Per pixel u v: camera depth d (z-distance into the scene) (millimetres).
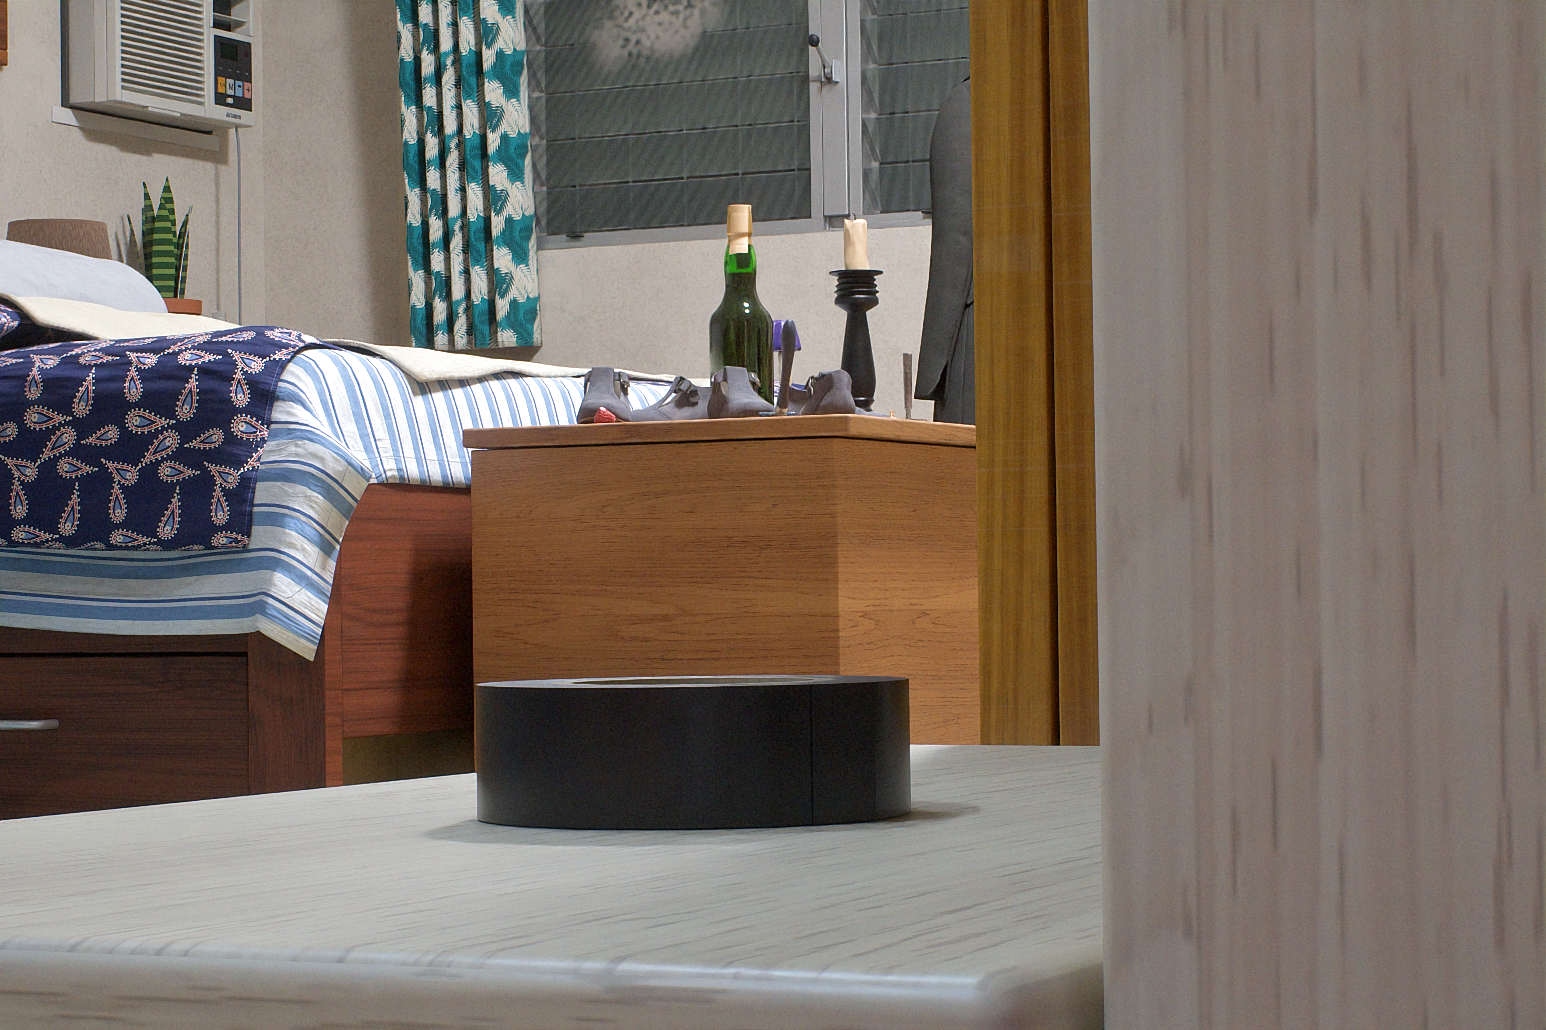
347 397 3873
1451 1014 285
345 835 471
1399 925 287
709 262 6726
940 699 3971
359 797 560
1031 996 292
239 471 3792
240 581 3779
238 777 3850
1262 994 292
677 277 6756
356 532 3823
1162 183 297
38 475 3911
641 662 3839
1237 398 294
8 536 3909
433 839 460
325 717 3761
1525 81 283
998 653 777
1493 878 284
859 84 6598
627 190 6819
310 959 319
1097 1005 304
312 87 7133
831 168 6616
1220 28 295
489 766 490
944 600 3987
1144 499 297
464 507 4026
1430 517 286
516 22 6821
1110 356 299
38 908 365
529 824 481
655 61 6796
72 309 4320
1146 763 297
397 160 7041
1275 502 292
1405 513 287
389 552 3881
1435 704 286
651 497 3836
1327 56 291
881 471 3841
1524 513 283
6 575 3978
